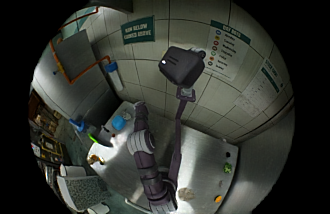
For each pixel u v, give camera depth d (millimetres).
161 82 409
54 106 127
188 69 101
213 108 373
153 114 542
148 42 233
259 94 136
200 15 71
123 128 483
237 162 320
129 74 456
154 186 105
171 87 407
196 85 323
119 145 419
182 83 120
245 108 237
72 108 274
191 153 397
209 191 240
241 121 307
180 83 119
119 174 317
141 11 96
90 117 451
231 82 211
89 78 334
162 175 248
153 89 487
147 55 295
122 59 361
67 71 152
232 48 111
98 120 544
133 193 256
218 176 289
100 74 406
